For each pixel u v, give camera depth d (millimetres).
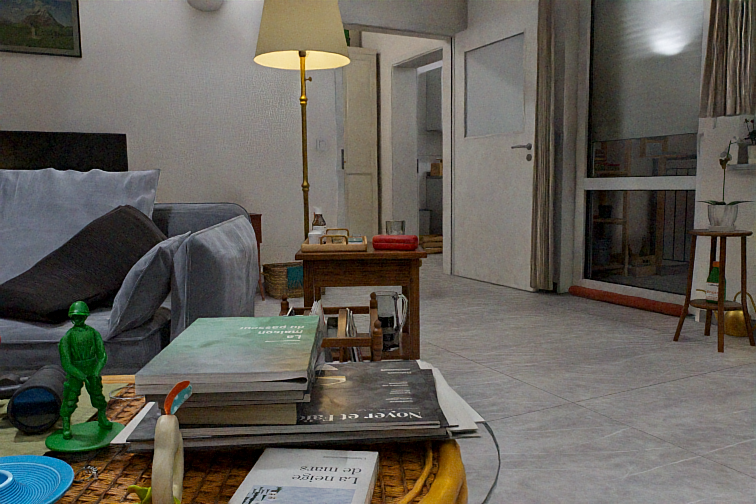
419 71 7575
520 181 4558
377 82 6824
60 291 1706
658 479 1649
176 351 650
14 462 584
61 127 3984
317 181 4808
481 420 712
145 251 1941
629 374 2558
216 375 574
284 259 4746
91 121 4059
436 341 3135
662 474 1677
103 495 586
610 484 1624
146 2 4141
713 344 3017
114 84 4100
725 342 3052
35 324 1651
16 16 3806
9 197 2050
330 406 658
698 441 1888
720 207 2925
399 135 6611
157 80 4218
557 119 4409
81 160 3846
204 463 658
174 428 506
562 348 2974
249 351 646
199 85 4345
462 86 5133
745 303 2967
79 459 670
